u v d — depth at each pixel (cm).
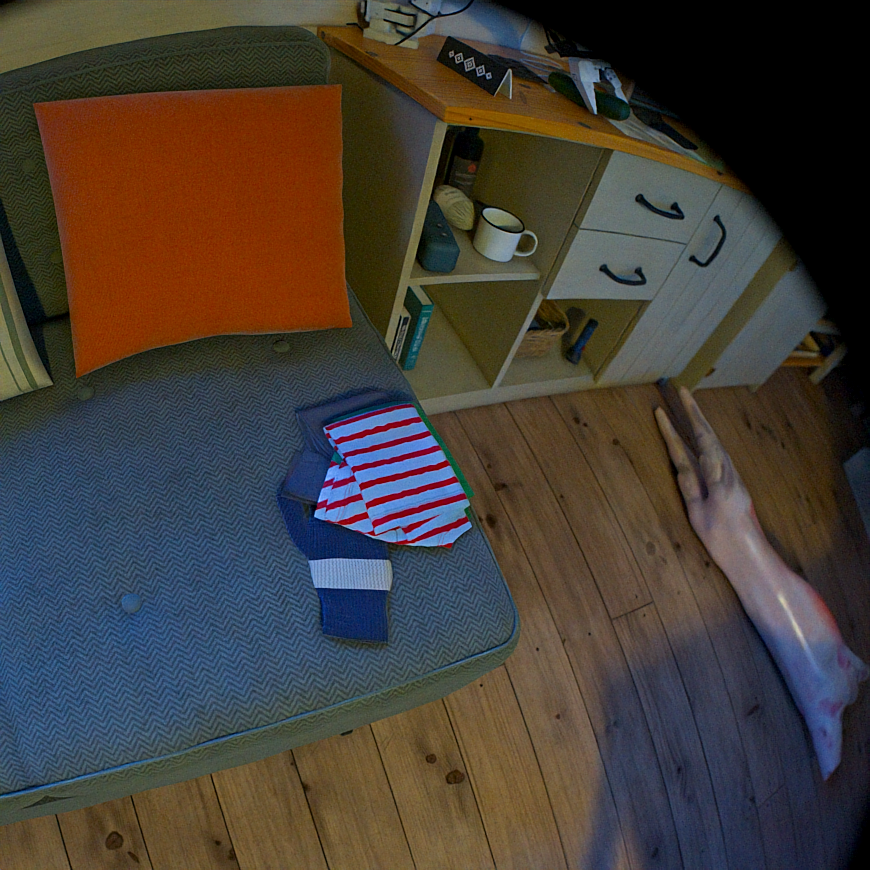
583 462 121.6
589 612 110.2
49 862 96.7
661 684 104.9
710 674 105.1
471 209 81.4
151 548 67.2
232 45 47.7
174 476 70.0
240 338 76.9
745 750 99.1
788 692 102.7
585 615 110.1
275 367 75.4
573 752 101.4
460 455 121.5
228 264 64.7
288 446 71.8
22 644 63.7
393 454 68.5
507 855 95.9
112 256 60.4
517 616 66.5
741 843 92.1
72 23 48.8
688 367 122.0
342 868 96.3
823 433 130.9
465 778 100.7
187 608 64.9
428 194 63.1
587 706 104.2
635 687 105.2
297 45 49.0
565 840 96.1
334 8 54.4
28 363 69.4
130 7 48.7
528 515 117.1
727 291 86.2
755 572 98.6
